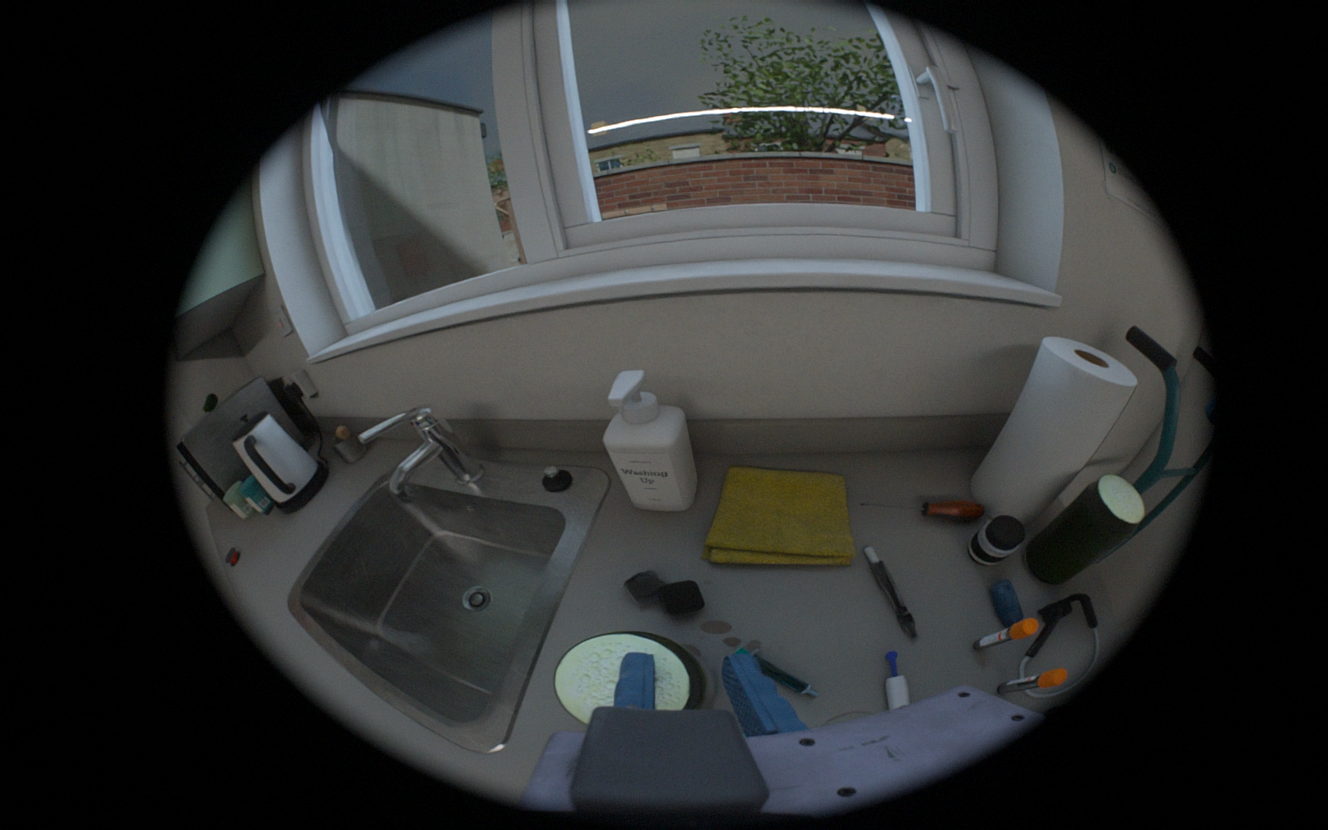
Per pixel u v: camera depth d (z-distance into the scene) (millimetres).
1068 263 197
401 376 452
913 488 337
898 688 134
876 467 379
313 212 330
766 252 389
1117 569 287
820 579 260
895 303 290
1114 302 196
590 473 427
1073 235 172
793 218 365
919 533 281
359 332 538
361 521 366
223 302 242
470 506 421
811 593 249
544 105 263
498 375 421
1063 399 174
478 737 106
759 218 372
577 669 111
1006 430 257
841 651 190
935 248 336
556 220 384
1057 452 189
